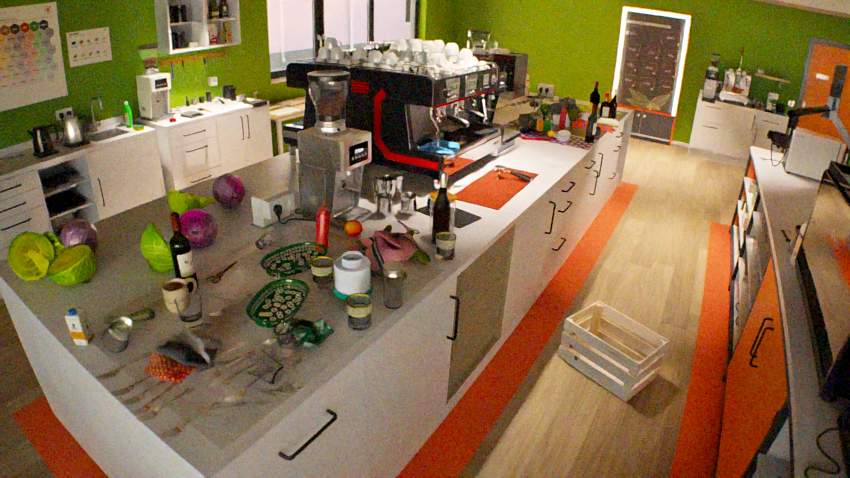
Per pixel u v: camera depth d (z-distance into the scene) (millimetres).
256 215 2216
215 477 1041
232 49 4977
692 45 6840
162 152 4114
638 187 5571
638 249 4129
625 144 5332
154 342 1453
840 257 1345
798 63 6035
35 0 3137
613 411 2435
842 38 5548
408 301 1729
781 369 1504
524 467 2127
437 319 1912
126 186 3770
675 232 4471
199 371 1334
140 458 1343
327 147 2088
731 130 6475
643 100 7427
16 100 3245
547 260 3245
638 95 7442
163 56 4315
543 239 3007
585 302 3375
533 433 2314
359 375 1507
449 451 2213
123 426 1302
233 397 1262
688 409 2418
